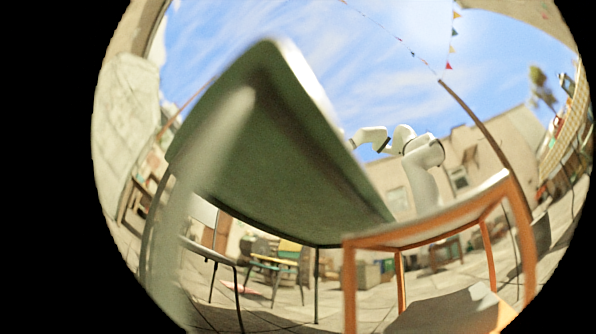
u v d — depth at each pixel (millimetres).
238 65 178
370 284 2165
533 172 4073
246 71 186
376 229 319
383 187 8926
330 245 1003
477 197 228
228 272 1654
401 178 8787
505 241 1698
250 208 536
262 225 693
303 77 202
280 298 1090
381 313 716
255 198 459
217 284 761
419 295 1015
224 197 490
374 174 9810
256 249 2432
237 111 126
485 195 215
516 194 161
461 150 7008
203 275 797
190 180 66
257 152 300
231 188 425
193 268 814
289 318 560
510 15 1411
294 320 540
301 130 240
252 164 328
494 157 6374
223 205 535
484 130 1299
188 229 53
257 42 160
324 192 407
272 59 179
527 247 79
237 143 282
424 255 5047
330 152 299
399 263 511
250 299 748
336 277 4247
